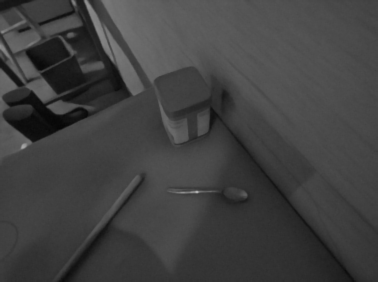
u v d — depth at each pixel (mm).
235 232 423
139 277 396
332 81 249
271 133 392
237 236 420
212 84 493
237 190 454
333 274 389
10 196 468
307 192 382
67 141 521
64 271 391
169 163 489
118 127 533
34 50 1536
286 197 448
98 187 470
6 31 1759
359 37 207
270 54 309
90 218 443
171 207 448
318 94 273
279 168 421
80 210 451
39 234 433
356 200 299
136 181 455
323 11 223
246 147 494
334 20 219
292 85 301
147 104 560
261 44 314
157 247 416
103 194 463
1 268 410
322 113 281
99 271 402
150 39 703
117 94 1695
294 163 375
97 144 515
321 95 270
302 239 414
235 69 394
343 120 260
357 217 312
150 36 690
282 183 437
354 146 264
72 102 1676
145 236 425
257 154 467
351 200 307
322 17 227
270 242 414
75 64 1522
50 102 1510
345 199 315
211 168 481
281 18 267
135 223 436
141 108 555
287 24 264
